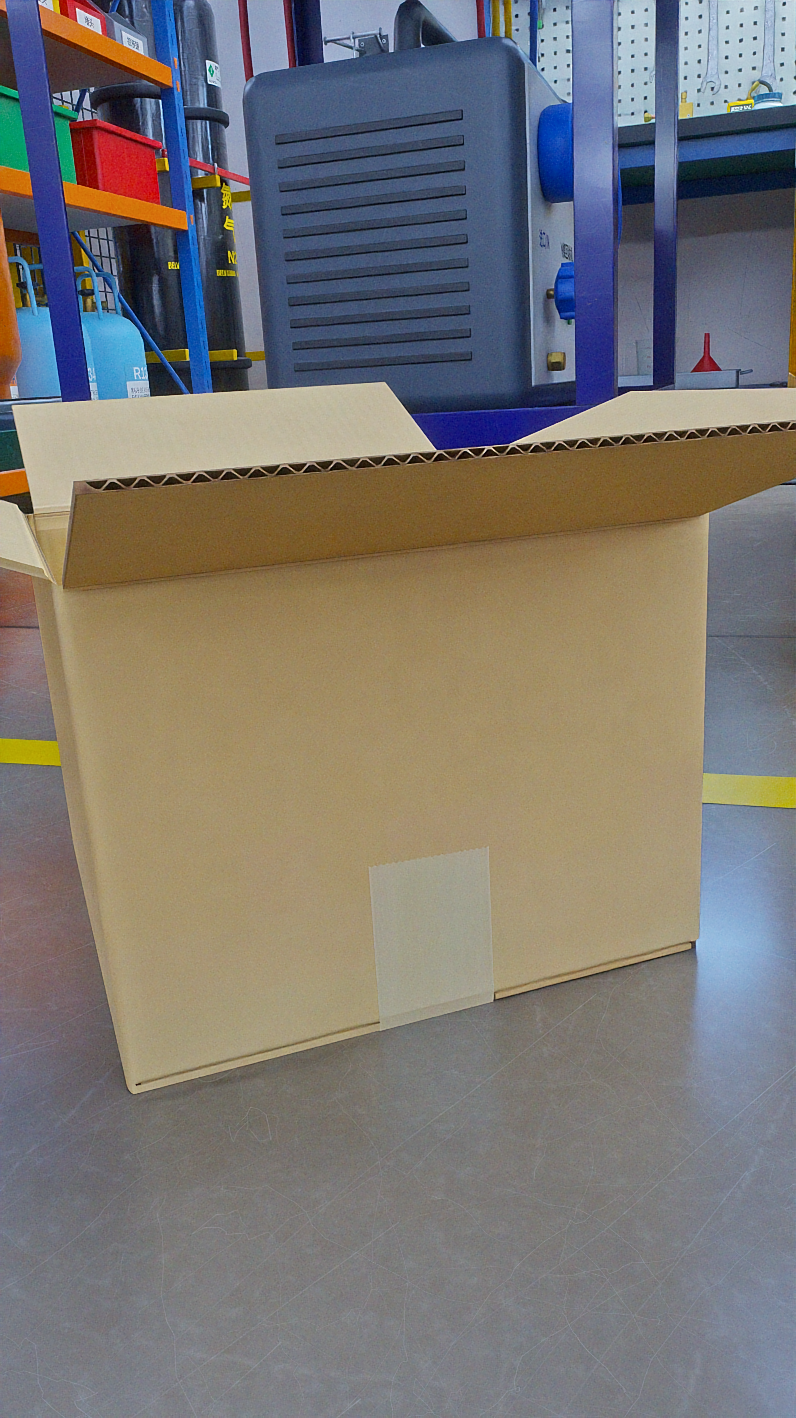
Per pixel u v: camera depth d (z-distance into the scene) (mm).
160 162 2906
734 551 1476
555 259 1002
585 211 829
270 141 913
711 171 3147
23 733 864
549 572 414
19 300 2911
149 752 378
